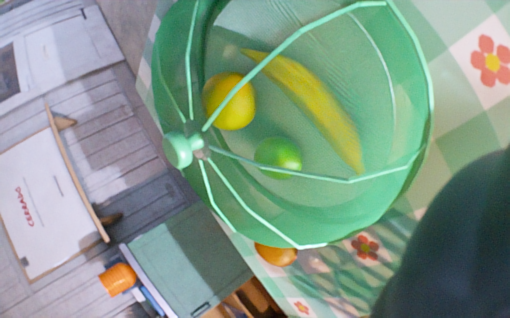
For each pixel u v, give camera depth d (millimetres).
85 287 1667
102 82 2315
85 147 2059
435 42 179
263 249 422
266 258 423
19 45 1926
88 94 2219
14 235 1507
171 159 240
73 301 1579
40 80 1985
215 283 1568
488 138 174
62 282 1595
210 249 1638
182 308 1417
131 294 1823
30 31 2028
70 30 2290
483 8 128
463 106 184
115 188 2073
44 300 1456
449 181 55
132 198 2112
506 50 129
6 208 1536
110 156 2141
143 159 2270
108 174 2083
